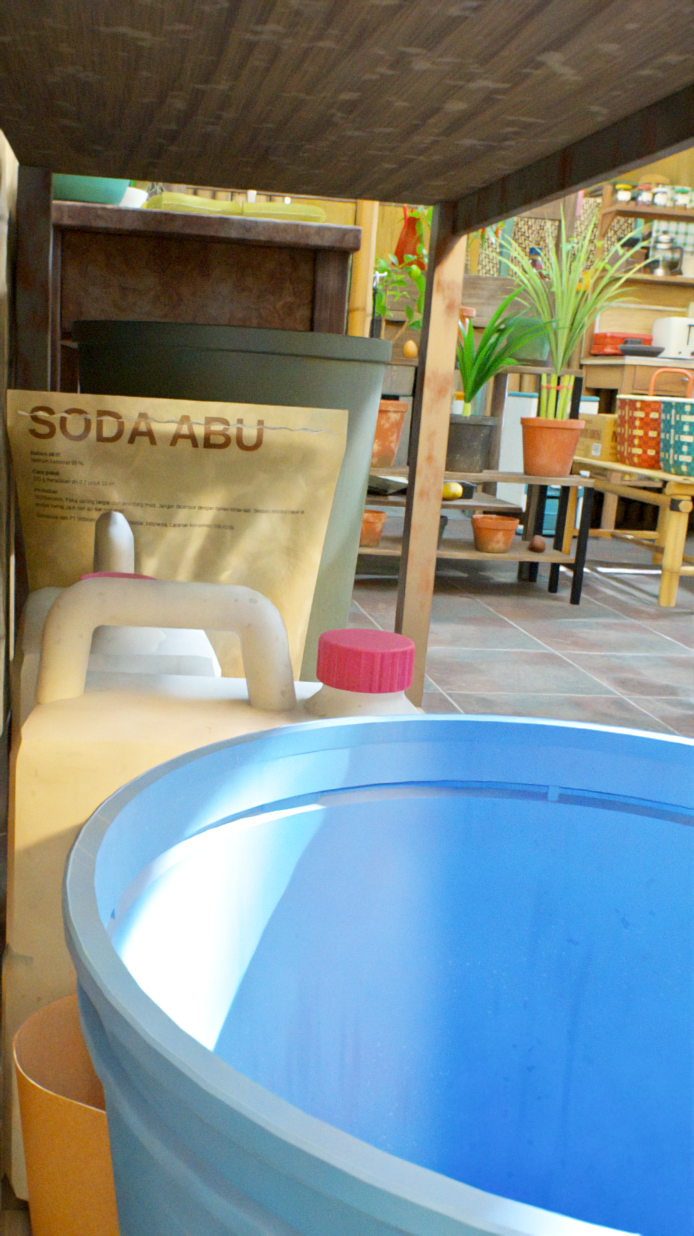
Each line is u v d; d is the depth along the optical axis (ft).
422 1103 1.465
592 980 1.435
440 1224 0.567
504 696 7.814
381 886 1.409
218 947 1.259
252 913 1.302
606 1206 1.450
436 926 1.438
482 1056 1.465
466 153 3.225
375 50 2.283
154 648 2.045
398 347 12.102
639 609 11.385
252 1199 0.674
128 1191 0.844
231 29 2.205
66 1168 1.383
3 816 3.201
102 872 0.988
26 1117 1.409
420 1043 1.453
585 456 13.879
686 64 2.243
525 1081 1.465
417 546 4.387
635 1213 1.434
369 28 2.144
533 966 1.448
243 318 4.466
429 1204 0.570
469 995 1.455
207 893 1.236
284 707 1.689
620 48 2.167
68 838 1.562
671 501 11.458
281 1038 1.356
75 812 1.554
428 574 4.420
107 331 3.230
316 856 1.359
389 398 25.839
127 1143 0.820
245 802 1.276
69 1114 1.353
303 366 3.189
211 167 3.703
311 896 1.362
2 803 3.294
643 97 2.508
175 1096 0.714
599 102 2.574
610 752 1.402
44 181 3.900
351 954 1.403
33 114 3.079
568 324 10.957
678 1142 1.400
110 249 4.341
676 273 17.310
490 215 3.667
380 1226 0.609
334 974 1.395
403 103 2.699
